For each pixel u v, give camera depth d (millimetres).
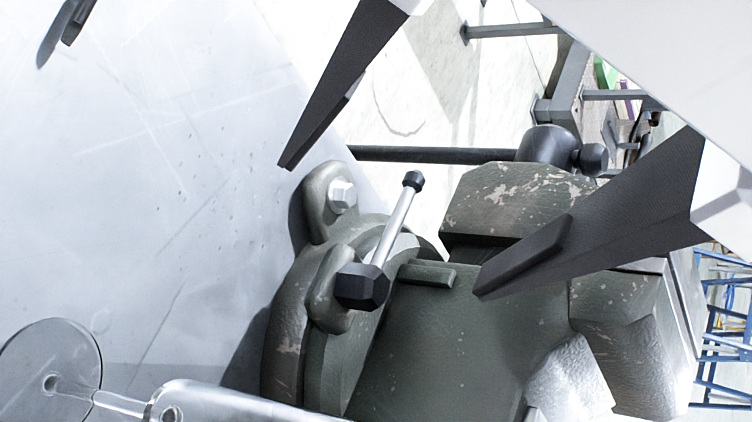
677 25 97
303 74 1943
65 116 436
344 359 574
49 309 435
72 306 447
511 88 2935
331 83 145
